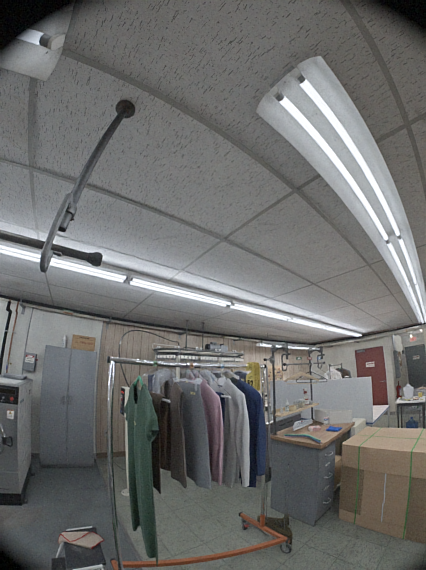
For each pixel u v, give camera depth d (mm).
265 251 1593
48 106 483
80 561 558
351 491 1392
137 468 923
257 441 1192
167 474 2510
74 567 507
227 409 1344
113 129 513
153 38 360
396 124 564
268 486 2205
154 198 1051
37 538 822
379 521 1078
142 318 3620
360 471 1405
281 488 1719
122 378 3362
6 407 1359
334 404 2871
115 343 3450
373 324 4414
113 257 1623
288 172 894
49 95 446
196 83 516
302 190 998
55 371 2418
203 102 585
